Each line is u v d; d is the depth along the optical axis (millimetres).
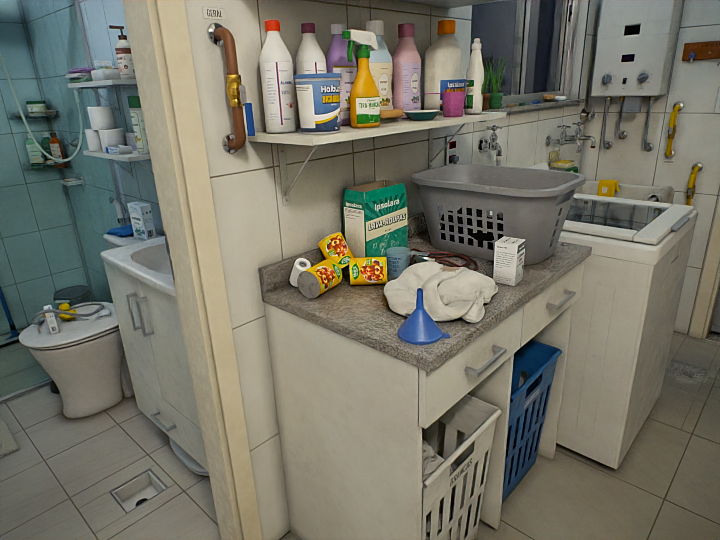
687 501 1703
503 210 1394
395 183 1529
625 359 1671
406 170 1704
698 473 1821
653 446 1962
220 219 1202
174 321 1556
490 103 2051
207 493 1818
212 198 1161
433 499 1249
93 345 2148
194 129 1092
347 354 1164
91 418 2269
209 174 1155
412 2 1535
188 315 1261
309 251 1435
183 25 1026
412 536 1191
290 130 1171
